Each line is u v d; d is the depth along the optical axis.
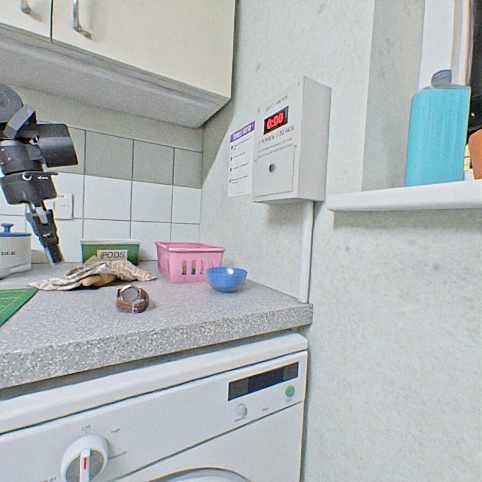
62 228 0.837
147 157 0.956
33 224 0.448
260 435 0.441
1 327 0.338
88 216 0.872
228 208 0.849
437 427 0.326
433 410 0.330
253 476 0.438
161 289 0.568
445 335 0.320
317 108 0.467
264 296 0.551
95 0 0.590
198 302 0.486
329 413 0.472
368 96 0.420
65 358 0.304
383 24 0.428
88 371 0.347
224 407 0.396
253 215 0.714
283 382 0.455
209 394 0.382
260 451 0.443
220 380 0.390
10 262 0.660
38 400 0.289
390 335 0.378
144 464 0.339
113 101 0.829
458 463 0.305
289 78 0.592
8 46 0.567
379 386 0.391
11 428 0.269
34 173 0.404
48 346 0.295
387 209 0.359
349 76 0.450
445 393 0.319
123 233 0.930
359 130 0.431
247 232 0.740
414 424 0.349
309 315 0.506
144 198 0.960
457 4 0.449
